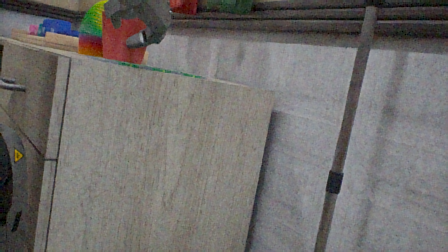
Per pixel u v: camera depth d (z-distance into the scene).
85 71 0.686
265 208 0.938
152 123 0.766
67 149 0.697
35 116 0.761
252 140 0.893
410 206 0.665
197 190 0.846
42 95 0.728
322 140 0.820
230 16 1.058
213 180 0.862
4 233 0.557
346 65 0.786
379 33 0.723
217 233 0.895
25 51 0.880
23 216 0.585
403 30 0.675
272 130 0.937
